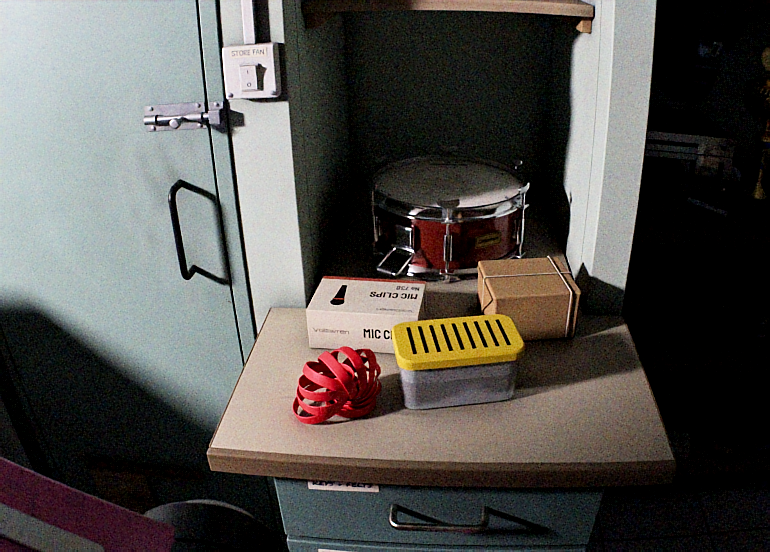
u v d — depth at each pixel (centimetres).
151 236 96.2
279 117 85.5
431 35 125.3
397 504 76.4
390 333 85.8
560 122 116.6
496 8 85.0
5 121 88.4
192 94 84.6
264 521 126.5
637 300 159.8
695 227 121.3
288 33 81.4
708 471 154.5
